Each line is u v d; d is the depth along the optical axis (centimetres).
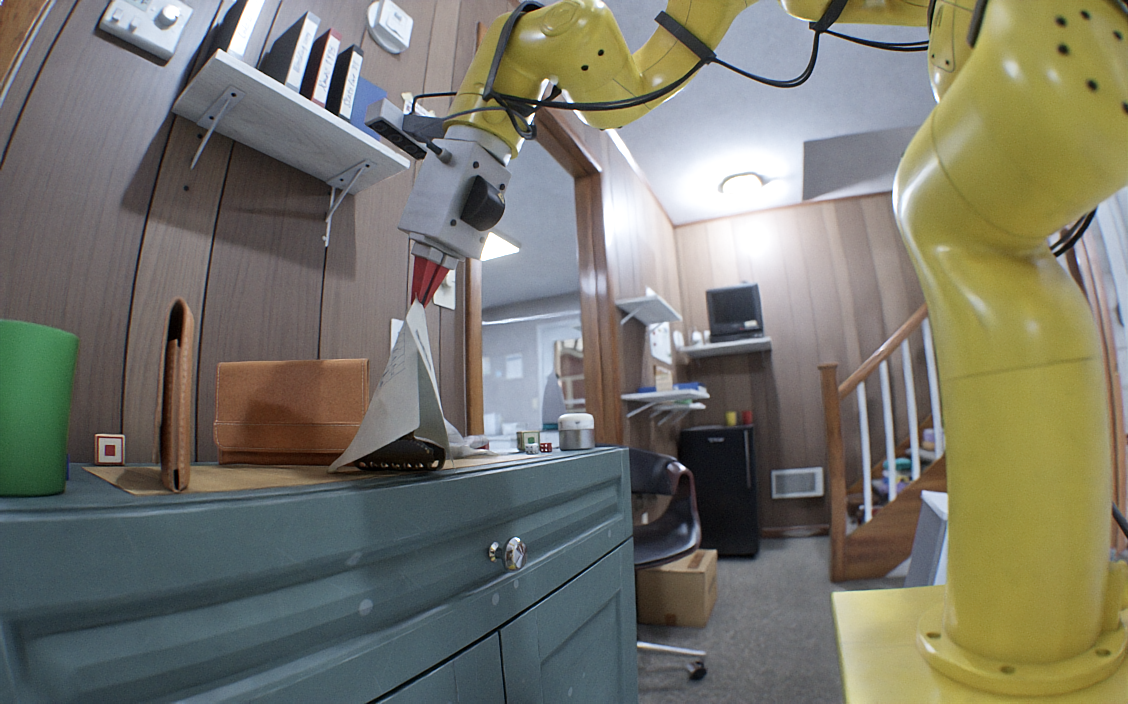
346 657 25.3
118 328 39.9
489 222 38.7
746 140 239.1
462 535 39.5
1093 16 9.1
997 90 12.5
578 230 206.5
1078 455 13.7
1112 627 12.2
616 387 192.2
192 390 48.7
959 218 18.6
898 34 145.1
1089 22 9.1
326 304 70.8
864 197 294.5
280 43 56.0
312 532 25.2
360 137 61.3
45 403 15.1
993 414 16.9
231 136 53.8
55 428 15.7
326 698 23.0
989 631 15.4
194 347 49.4
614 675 65.4
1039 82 10.6
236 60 41.6
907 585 101.6
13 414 13.2
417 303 38.5
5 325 13.0
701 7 33.8
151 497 19.1
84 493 17.3
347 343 74.3
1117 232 73.7
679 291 348.3
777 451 306.4
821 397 297.3
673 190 300.0
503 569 44.3
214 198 52.3
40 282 31.0
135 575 15.0
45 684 9.7
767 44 164.1
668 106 211.1
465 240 38.7
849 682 18.3
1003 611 14.9
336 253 73.3
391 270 85.4
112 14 33.0
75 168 33.8
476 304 108.7
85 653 11.8
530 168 266.1
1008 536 15.5
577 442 76.6
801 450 299.2
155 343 44.4
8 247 27.2
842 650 21.8
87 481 21.8
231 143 54.3
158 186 44.4
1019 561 14.8
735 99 203.5
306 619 23.5
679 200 314.7
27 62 25.4
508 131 37.0
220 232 53.4
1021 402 15.7
